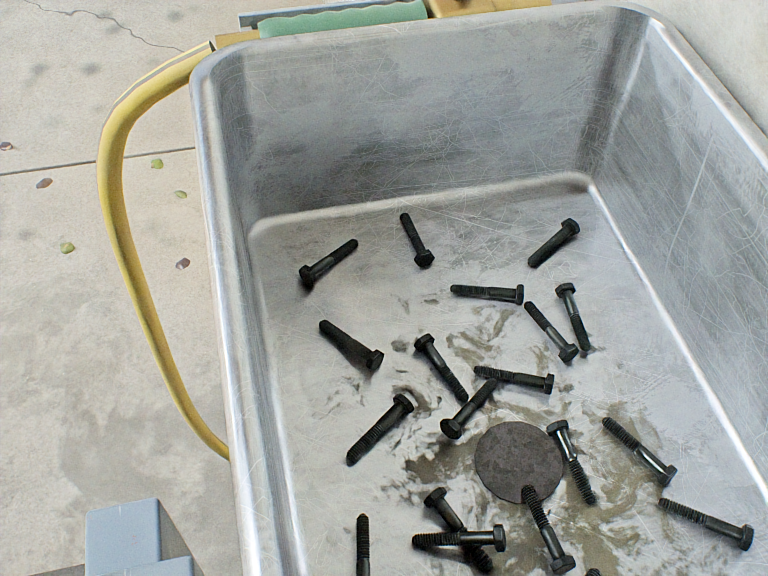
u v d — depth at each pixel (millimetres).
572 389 385
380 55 378
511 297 414
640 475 356
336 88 388
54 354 1123
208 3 1730
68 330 1151
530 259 432
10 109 1478
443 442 365
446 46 383
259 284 424
